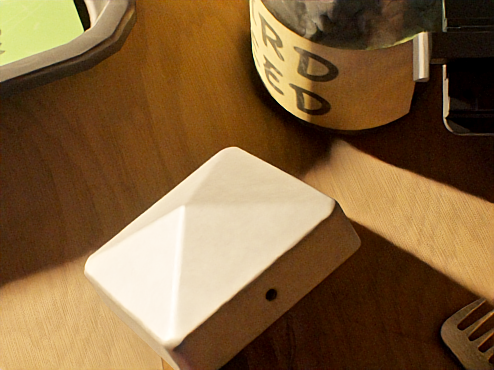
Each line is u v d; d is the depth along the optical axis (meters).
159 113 0.568
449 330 0.509
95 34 0.543
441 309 0.517
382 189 0.542
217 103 0.568
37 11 0.590
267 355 0.457
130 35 0.588
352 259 0.529
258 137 0.559
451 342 0.507
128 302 0.476
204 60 0.578
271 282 0.454
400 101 0.527
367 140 0.553
